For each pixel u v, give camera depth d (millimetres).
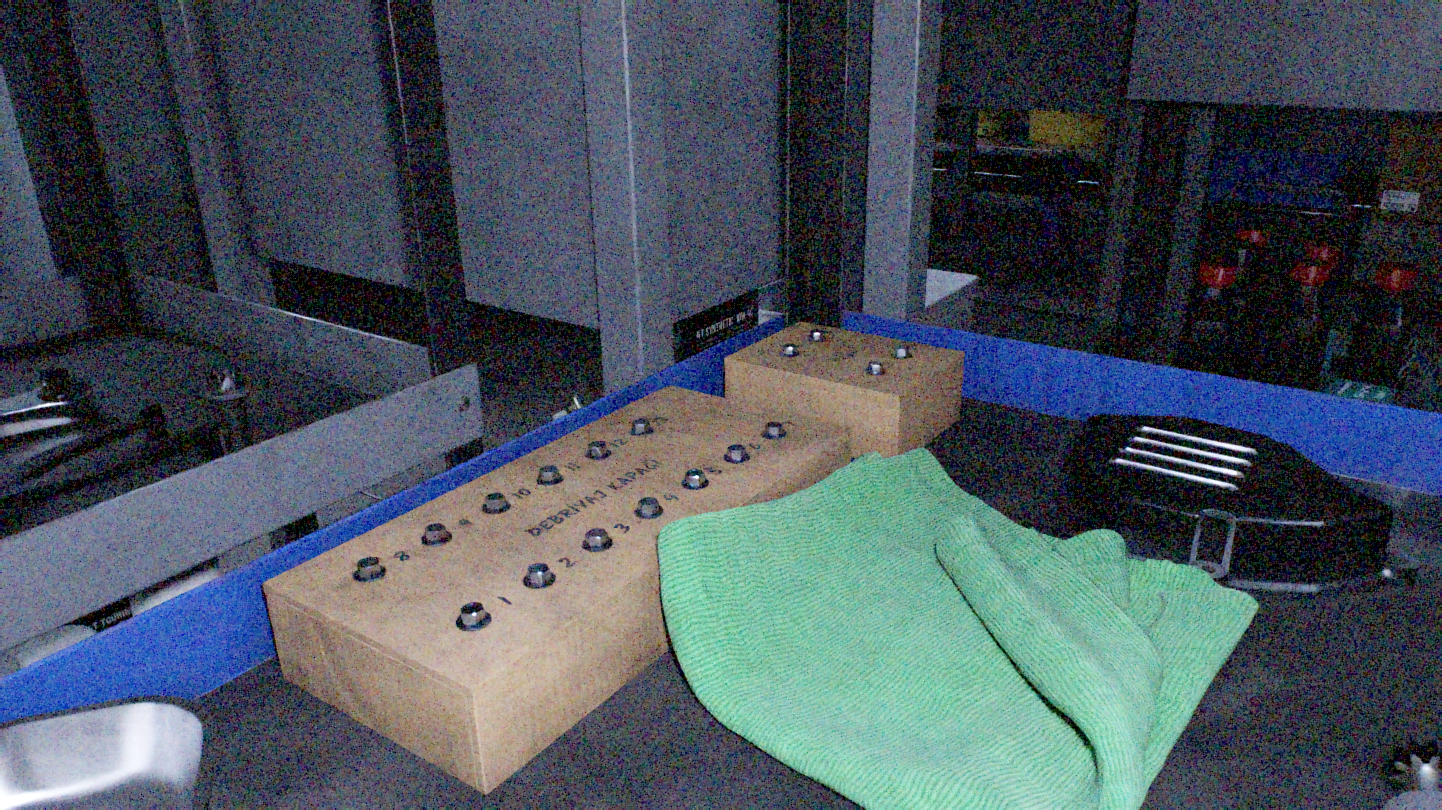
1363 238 3171
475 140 806
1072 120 3647
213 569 792
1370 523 463
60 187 840
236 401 576
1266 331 1844
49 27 811
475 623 379
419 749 381
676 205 780
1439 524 530
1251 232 1561
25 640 463
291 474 557
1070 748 362
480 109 792
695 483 482
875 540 496
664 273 753
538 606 392
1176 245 1751
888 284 843
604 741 389
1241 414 603
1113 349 1870
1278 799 356
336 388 739
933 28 779
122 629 386
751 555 436
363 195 908
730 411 567
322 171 931
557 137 756
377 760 382
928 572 472
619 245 728
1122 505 486
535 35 737
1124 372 635
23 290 836
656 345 763
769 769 374
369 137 878
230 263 1032
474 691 348
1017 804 329
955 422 662
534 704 375
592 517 457
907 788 339
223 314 810
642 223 721
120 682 390
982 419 666
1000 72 1986
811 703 394
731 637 408
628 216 715
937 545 467
